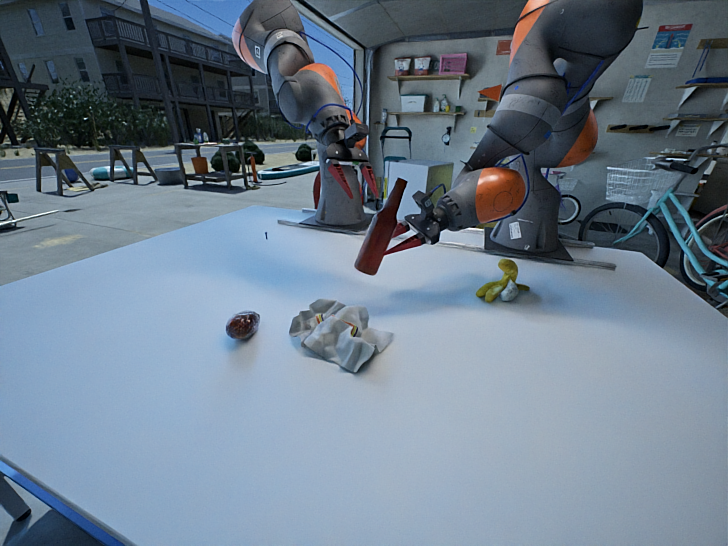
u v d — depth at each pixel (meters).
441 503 0.351
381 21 3.167
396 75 4.088
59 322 0.654
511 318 0.706
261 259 0.992
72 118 13.496
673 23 3.165
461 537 0.321
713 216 2.313
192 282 0.836
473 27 3.344
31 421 0.435
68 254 2.719
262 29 0.861
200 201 4.752
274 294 0.785
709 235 3.678
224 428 0.433
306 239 1.180
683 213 1.845
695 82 3.124
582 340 0.636
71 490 0.354
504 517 0.339
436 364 0.562
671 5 3.118
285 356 0.573
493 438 0.427
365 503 0.349
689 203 3.541
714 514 0.344
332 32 3.289
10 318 0.663
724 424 0.454
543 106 0.611
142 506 0.341
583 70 0.649
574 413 0.468
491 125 0.684
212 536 0.317
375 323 0.677
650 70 3.369
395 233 0.733
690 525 0.334
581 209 4.151
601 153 3.825
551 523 0.334
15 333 0.616
